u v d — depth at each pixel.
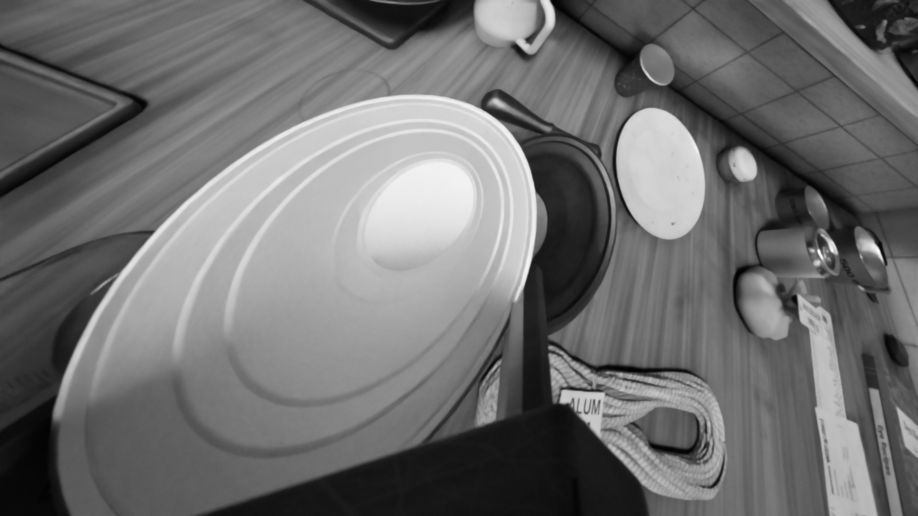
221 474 0.056
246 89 0.286
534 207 0.089
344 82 0.332
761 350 0.441
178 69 0.269
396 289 0.124
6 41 0.228
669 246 0.447
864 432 0.464
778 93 0.614
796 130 0.673
